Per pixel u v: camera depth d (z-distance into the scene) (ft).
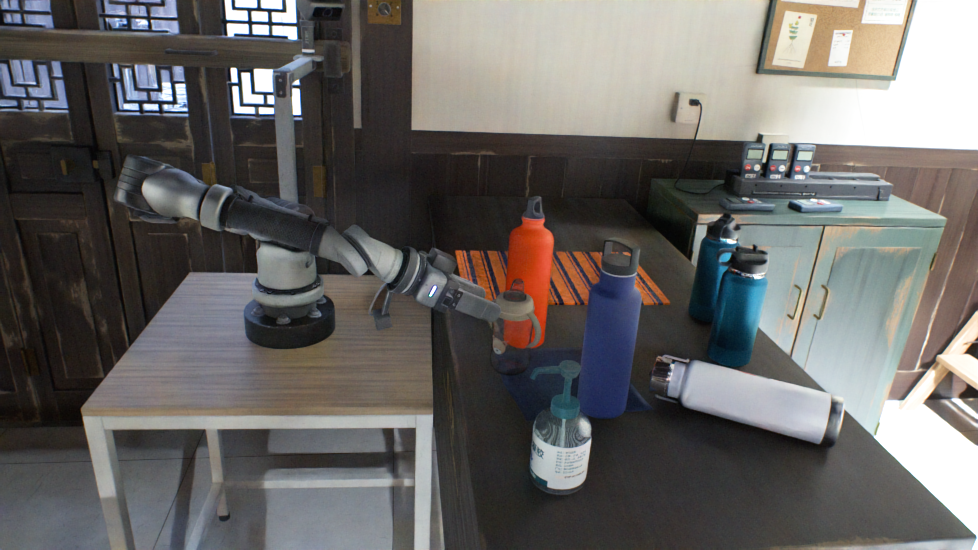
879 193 6.386
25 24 5.580
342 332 4.361
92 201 6.193
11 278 6.373
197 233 6.489
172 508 6.040
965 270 7.804
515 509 2.647
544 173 6.687
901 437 7.711
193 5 5.672
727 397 3.176
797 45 6.466
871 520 2.701
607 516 2.640
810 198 6.330
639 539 2.537
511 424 3.165
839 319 6.288
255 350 4.087
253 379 3.793
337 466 6.700
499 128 6.451
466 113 6.355
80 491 6.163
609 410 3.198
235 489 6.313
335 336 4.306
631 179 6.830
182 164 6.220
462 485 3.946
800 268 6.022
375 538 5.859
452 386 4.649
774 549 2.531
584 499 2.722
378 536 5.883
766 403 3.118
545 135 6.536
